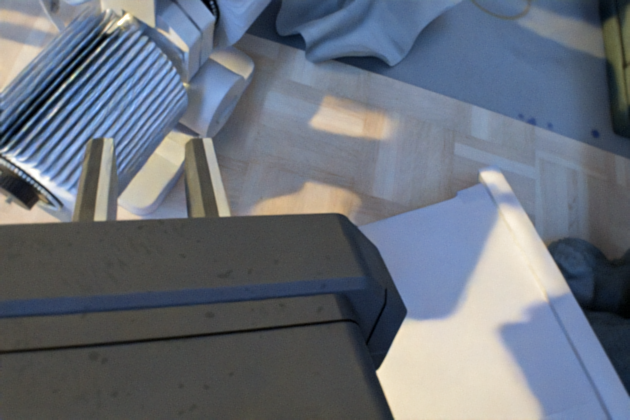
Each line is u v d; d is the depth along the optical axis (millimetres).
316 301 108
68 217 226
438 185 360
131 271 102
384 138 362
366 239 135
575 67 444
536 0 462
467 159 374
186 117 266
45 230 106
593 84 443
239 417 85
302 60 367
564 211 381
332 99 362
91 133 195
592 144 417
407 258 275
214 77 260
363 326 123
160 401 84
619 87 430
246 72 333
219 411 85
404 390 236
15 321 90
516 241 267
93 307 95
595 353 225
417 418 228
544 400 222
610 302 303
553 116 416
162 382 87
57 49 195
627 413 208
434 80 395
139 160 218
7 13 322
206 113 260
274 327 101
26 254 100
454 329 248
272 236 117
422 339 248
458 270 266
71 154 186
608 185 403
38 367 84
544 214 375
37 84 192
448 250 273
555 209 380
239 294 104
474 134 384
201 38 234
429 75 396
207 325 98
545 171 390
